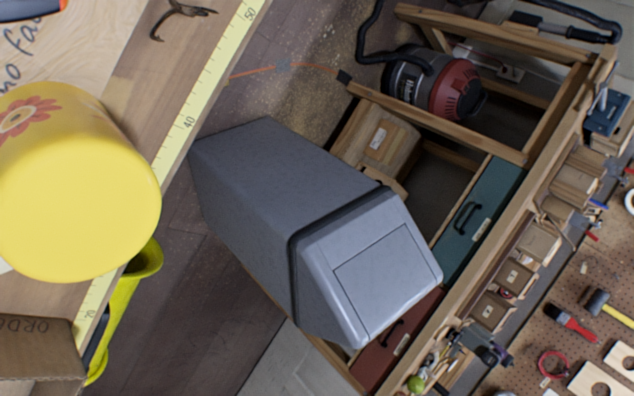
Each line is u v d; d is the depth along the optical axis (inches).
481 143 48.82
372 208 38.71
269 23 49.07
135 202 7.55
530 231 45.37
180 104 11.33
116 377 62.39
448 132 51.83
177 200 53.44
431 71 59.83
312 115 62.51
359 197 39.96
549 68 68.50
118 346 59.35
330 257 35.04
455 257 47.08
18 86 8.23
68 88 8.71
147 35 9.72
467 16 77.40
